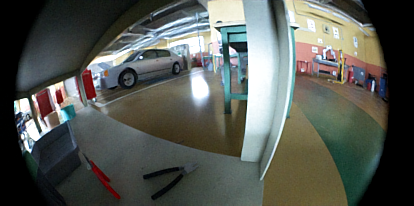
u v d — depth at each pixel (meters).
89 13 0.143
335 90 1.299
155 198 0.160
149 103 1.510
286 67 0.119
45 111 0.783
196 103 1.348
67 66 0.440
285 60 0.120
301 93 1.336
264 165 0.187
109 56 11.279
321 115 0.691
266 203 0.258
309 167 0.323
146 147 0.327
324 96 1.098
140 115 1.137
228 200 0.159
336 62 2.456
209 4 4.272
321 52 2.894
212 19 4.558
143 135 0.394
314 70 3.388
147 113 1.177
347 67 2.018
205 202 0.160
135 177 0.211
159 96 1.816
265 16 0.133
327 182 0.188
